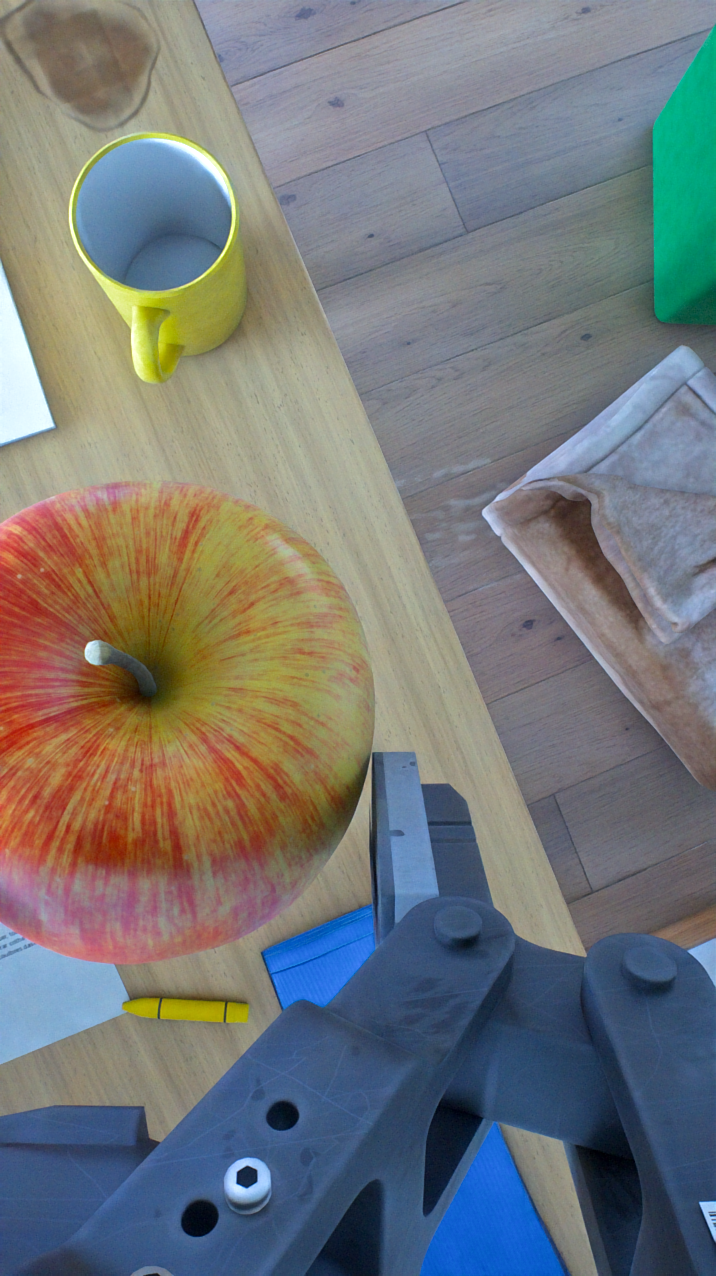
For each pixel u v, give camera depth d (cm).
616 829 126.3
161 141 37.9
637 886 126.7
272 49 120.8
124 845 9.6
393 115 122.0
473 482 123.9
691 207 110.1
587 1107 7.8
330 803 11.1
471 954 8.0
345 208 121.9
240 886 10.4
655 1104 6.3
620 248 124.3
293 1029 6.5
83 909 9.9
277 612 11.1
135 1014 47.1
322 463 47.9
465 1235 48.3
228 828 10.0
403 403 123.0
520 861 49.1
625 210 124.2
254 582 11.2
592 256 124.1
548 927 49.3
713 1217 5.4
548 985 8.2
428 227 122.7
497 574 124.4
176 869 9.8
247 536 11.4
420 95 122.2
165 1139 5.6
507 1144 49.5
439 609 48.5
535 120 123.2
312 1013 6.7
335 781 11.1
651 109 124.1
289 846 10.7
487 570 124.3
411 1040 7.0
